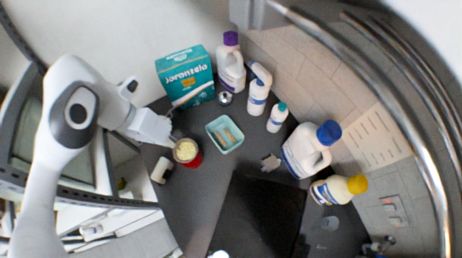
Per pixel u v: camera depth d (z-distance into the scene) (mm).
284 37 398
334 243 417
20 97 136
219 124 618
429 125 125
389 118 218
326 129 313
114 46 380
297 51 387
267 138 598
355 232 421
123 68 470
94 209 418
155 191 523
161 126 331
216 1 430
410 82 55
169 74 463
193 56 471
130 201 535
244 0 63
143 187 879
